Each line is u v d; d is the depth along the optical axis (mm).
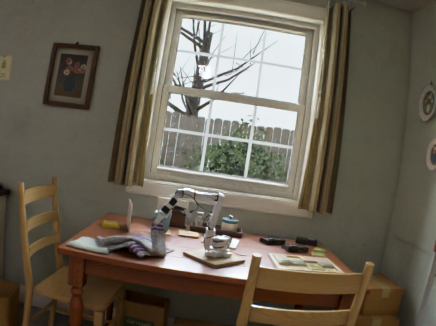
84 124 2277
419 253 1846
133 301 2205
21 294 2304
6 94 2274
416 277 1820
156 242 1538
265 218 2289
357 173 2276
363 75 2255
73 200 2293
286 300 1473
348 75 2256
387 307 1817
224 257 1615
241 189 2350
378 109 2262
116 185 2288
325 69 2203
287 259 1695
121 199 2291
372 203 2281
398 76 2253
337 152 2196
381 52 2249
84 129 2278
